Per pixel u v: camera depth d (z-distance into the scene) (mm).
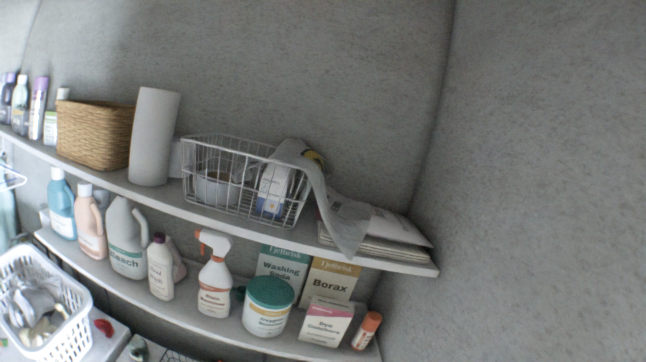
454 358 332
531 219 277
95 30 610
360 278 831
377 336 678
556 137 242
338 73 678
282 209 532
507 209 340
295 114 708
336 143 726
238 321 618
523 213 298
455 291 418
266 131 719
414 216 708
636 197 87
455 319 383
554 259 210
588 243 157
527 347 194
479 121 469
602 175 148
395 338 572
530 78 301
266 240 473
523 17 293
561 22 192
